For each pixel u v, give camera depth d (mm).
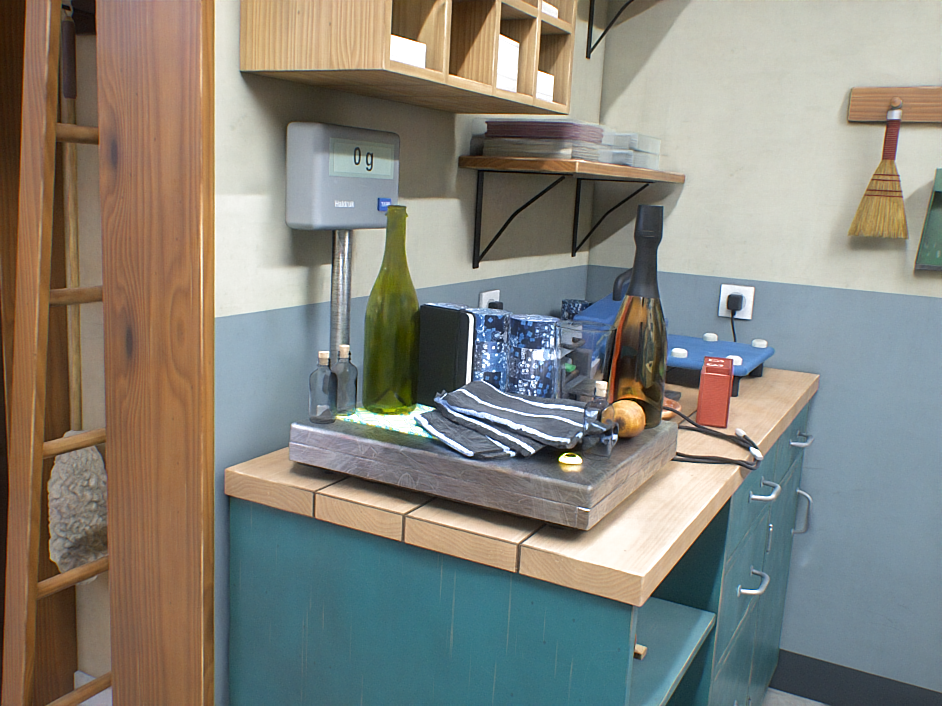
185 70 1202
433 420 1256
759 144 2277
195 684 1361
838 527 2316
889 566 2270
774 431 1739
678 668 1355
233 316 1306
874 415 2238
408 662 1213
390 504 1201
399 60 1208
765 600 2042
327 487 1254
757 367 2195
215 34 1203
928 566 2227
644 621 1498
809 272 2263
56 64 1377
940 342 2146
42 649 2088
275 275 1374
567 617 1089
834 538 2324
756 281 2327
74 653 2171
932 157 2100
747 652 1905
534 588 1105
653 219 1297
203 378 1269
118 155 1283
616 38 2412
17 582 1579
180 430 1301
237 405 1338
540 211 2206
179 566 1341
